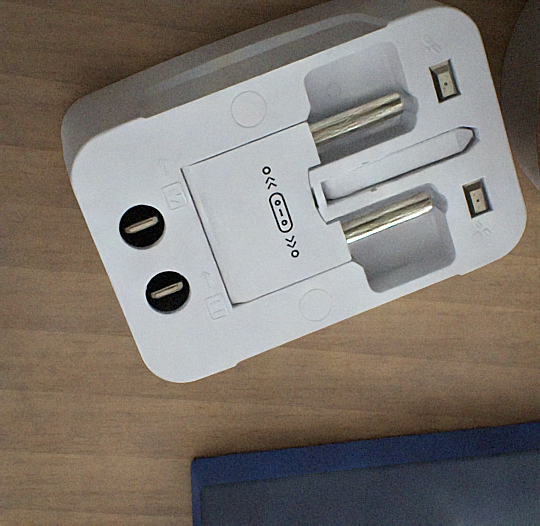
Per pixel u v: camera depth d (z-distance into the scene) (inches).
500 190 8.32
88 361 9.77
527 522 10.48
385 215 8.28
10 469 9.92
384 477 10.04
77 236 9.44
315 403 10.32
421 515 10.23
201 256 8.01
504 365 10.59
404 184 8.16
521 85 9.09
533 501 10.43
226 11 9.15
